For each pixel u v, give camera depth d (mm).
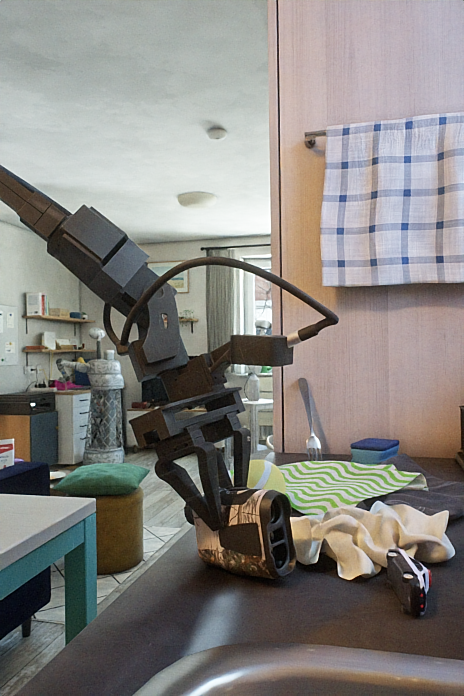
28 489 2140
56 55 2454
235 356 477
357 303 1066
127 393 6723
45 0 2072
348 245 1020
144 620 415
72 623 634
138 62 2522
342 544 518
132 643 382
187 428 471
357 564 490
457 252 963
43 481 2236
